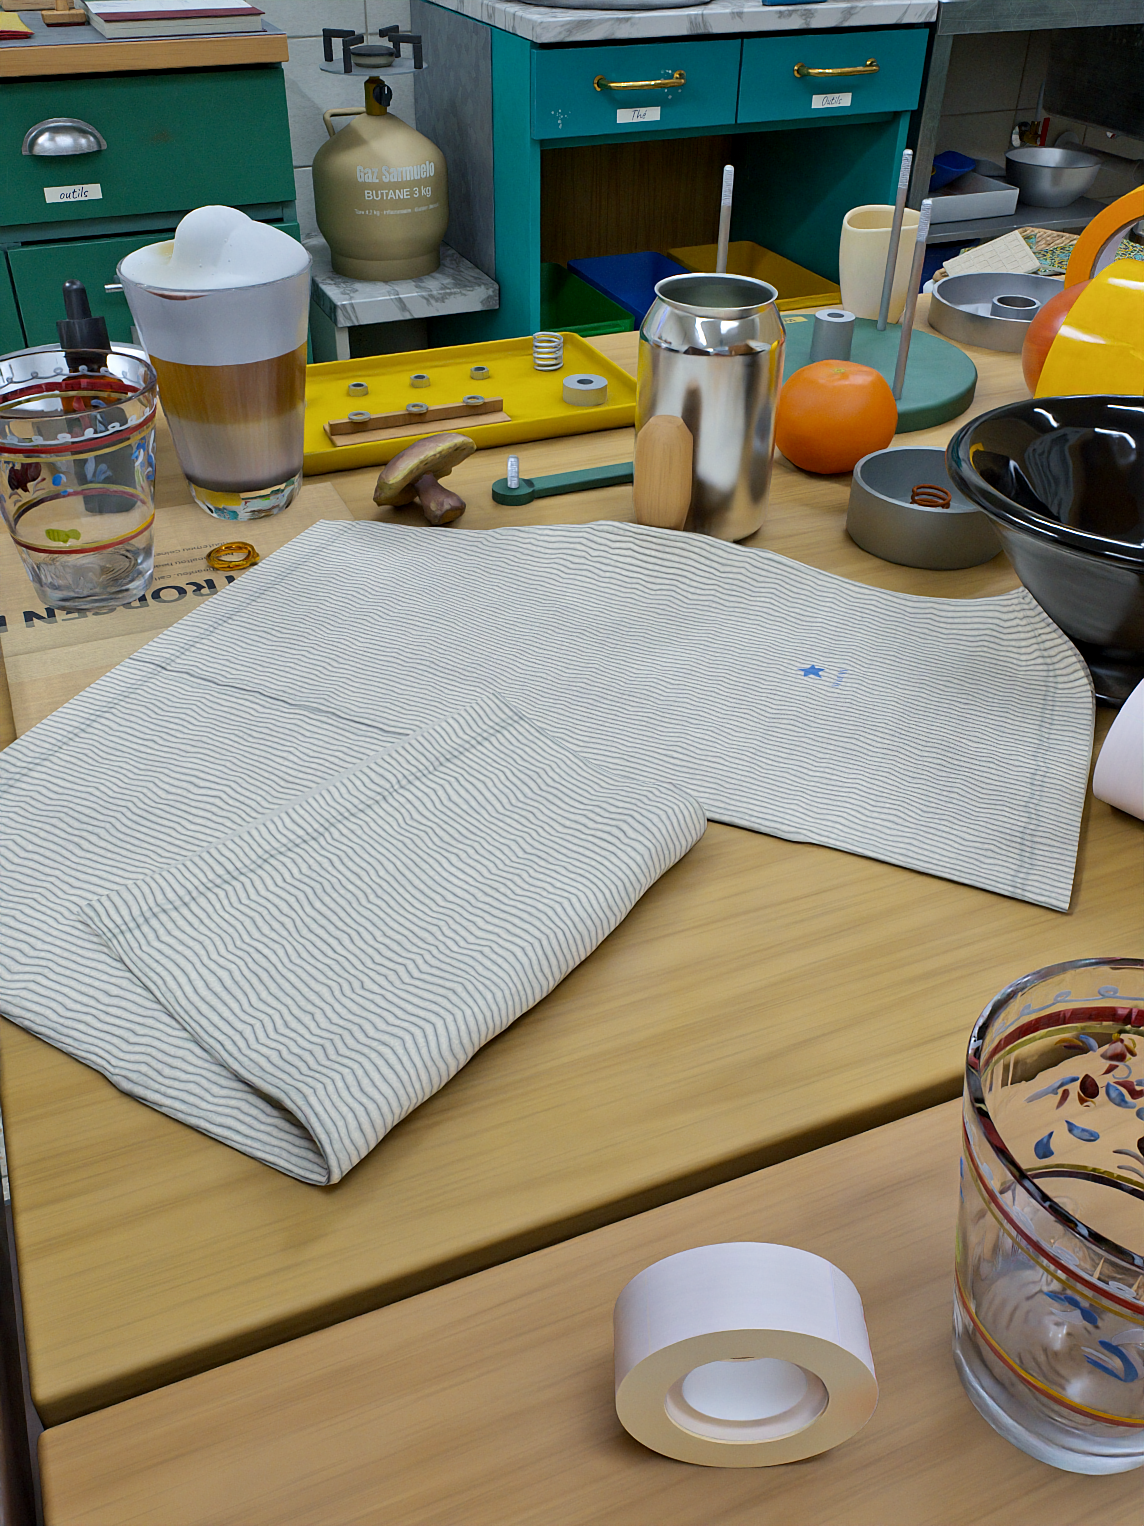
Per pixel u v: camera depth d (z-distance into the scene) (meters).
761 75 2.014
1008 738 0.507
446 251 2.341
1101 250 0.816
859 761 0.494
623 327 2.217
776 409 0.610
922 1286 0.324
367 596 0.584
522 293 2.107
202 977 0.397
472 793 0.471
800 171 2.452
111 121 1.718
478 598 0.590
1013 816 0.468
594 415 0.746
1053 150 2.560
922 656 0.555
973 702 0.527
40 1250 0.330
